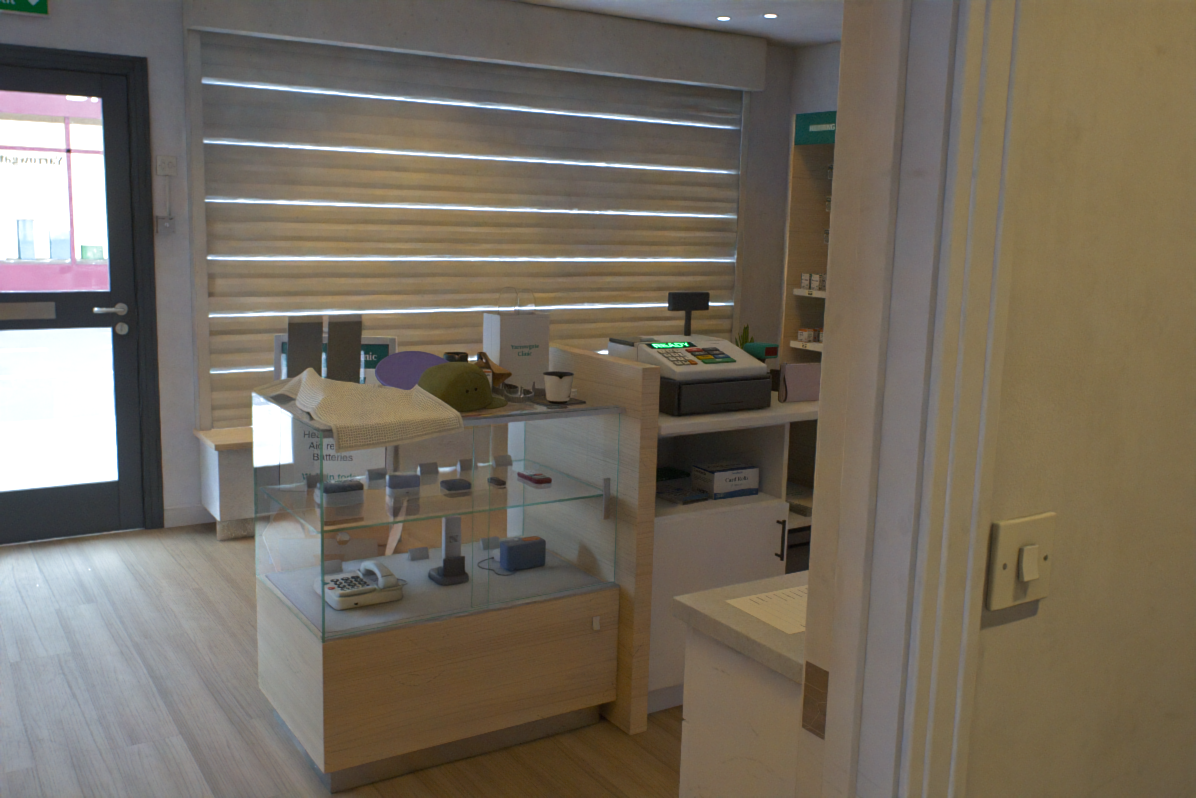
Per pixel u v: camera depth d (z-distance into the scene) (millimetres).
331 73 5099
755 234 6634
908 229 938
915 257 933
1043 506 1054
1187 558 1212
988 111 904
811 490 3698
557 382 2955
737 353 3352
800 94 6550
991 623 1037
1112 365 1080
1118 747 1193
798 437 3896
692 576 3209
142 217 4754
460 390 2809
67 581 4264
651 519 3057
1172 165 1084
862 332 974
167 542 4791
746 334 6343
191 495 5060
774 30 5959
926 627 967
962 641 990
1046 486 1051
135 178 4719
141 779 2817
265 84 4945
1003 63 905
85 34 4545
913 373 943
